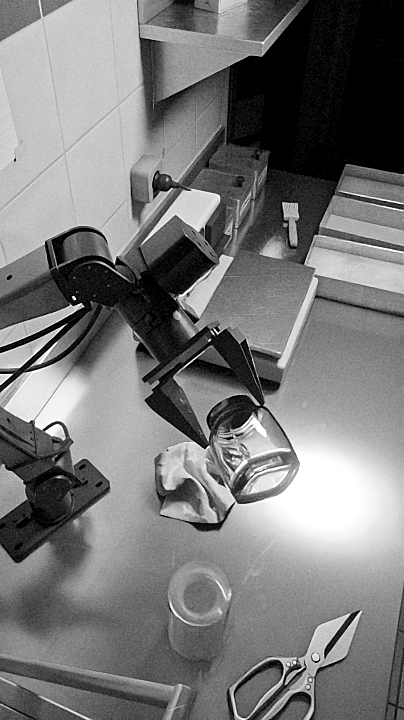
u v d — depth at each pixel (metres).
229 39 1.037
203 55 1.132
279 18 1.108
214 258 0.666
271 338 1.114
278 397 1.131
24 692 0.545
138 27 1.081
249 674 0.789
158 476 0.962
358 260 1.374
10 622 0.838
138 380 1.155
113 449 1.043
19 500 0.971
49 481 0.843
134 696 0.449
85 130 1.005
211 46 1.057
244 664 0.805
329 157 3.554
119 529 0.938
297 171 3.158
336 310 1.305
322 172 3.486
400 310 1.285
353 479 1.008
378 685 0.789
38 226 0.949
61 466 0.851
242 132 2.423
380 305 1.293
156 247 0.647
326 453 1.044
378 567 0.902
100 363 1.185
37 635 0.826
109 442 1.053
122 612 0.850
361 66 4.622
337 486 0.998
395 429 1.083
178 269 0.649
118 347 1.216
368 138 3.791
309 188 1.657
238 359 0.655
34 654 0.809
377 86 4.361
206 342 0.653
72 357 1.163
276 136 2.759
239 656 0.812
